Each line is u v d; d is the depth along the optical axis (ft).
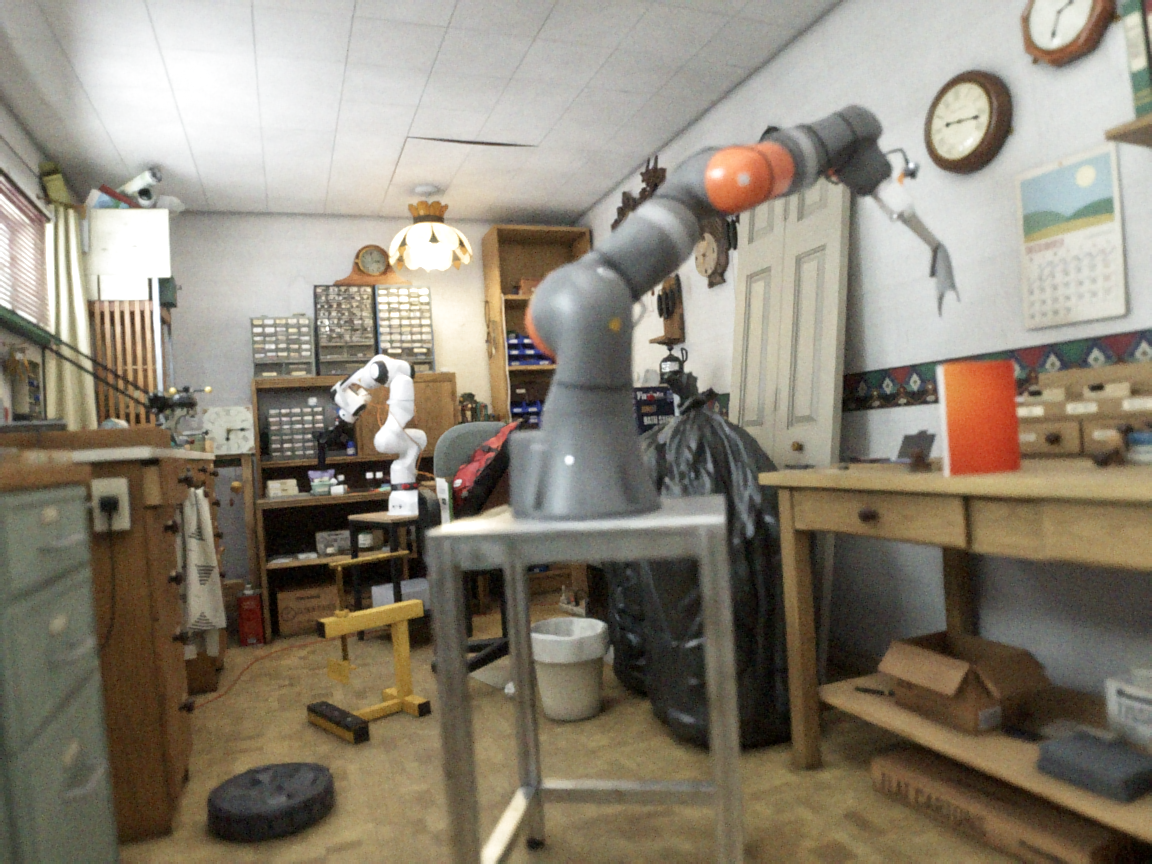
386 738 7.421
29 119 9.145
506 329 15.133
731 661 3.612
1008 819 4.593
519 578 5.172
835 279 7.872
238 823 5.431
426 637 11.467
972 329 6.735
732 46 8.827
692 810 5.579
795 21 8.319
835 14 8.067
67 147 10.084
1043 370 6.095
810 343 8.190
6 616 3.089
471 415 13.838
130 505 5.560
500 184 13.107
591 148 11.760
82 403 10.275
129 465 5.565
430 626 12.182
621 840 5.218
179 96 8.999
